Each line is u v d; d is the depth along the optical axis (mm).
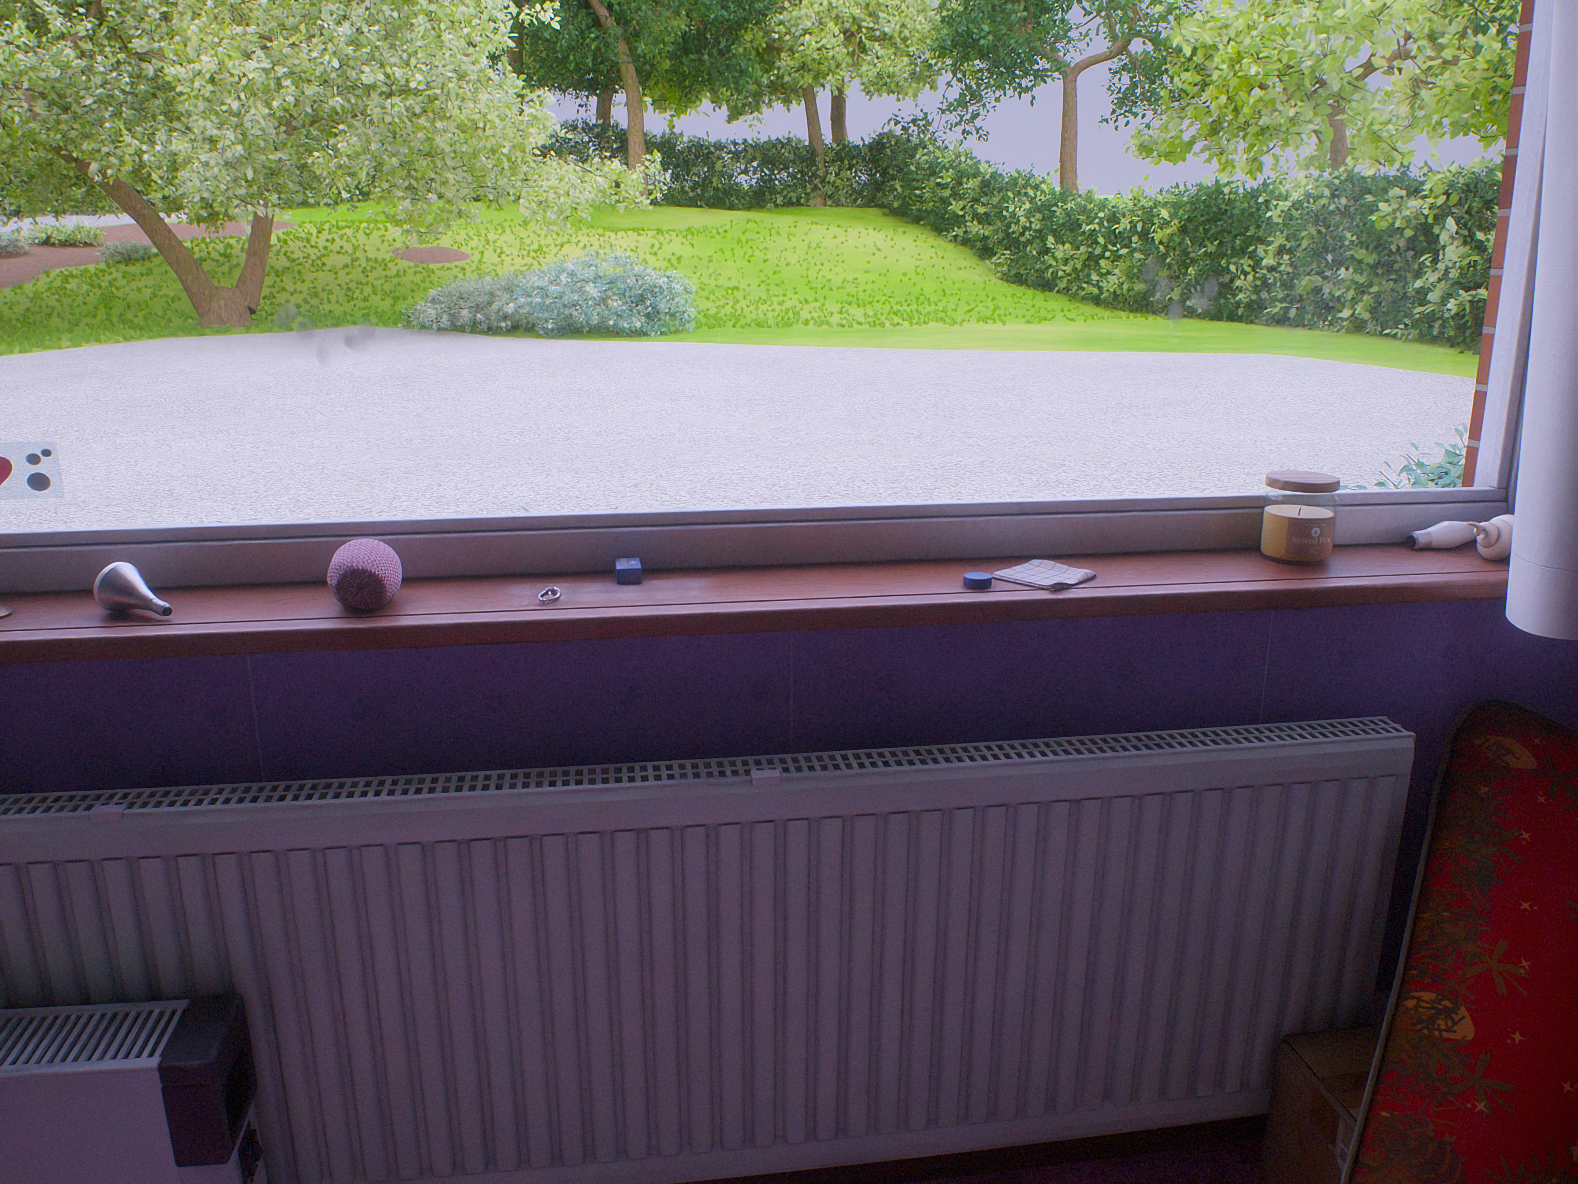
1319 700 1340
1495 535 1352
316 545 1261
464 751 1208
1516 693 1379
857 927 1213
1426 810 1403
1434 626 1338
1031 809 1207
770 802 1162
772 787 1162
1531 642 1364
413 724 1193
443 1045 1187
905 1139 1292
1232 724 1331
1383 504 1445
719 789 1155
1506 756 1277
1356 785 1259
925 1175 1415
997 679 1274
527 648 1190
